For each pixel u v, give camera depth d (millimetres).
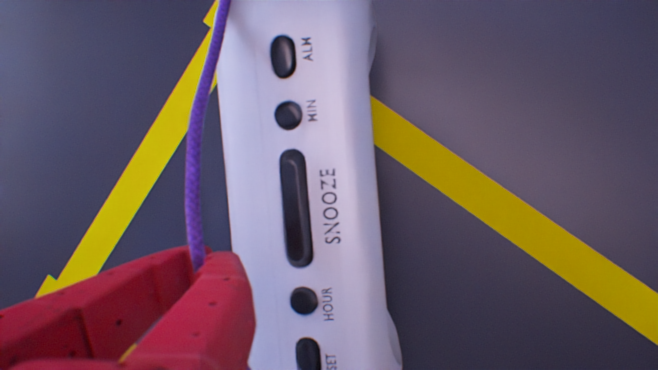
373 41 158
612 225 164
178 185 198
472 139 172
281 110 128
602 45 162
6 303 219
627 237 163
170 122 197
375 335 132
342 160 129
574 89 164
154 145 199
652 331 163
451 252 176
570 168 166
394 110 177
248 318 84
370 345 132
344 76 128
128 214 203
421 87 175
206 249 113
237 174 137
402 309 181
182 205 198
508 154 170
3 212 217
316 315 131
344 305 131
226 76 136
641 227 162
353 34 129
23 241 215
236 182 137
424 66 174
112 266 206
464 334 176
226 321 73
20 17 209
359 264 130
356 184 130
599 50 162
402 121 177
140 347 66
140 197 201
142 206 202
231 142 137
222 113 139
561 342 169
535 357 171
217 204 195
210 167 194
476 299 175
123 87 201
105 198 205
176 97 195
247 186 135
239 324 77
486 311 174
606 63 162
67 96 207
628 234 163
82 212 208
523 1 166
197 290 84
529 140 168
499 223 171
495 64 169
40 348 73
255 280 136
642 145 161
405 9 174
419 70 175
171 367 60
